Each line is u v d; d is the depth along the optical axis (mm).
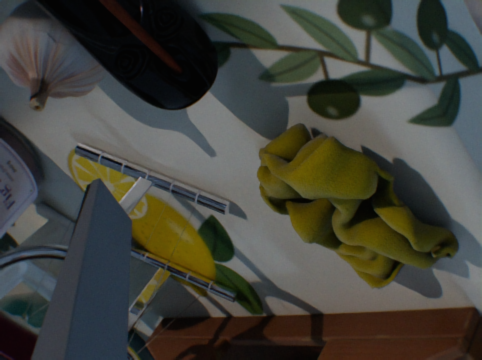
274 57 309
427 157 305
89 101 402
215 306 501
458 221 322
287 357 486
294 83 314
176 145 390
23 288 685
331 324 421
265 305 465
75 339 137
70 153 453
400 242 317
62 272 154
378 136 311
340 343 402
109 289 160
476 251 330
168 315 552
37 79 328
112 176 447
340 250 355
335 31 282
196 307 518
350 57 288
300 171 294
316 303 432
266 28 299
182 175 407
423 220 334
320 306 432
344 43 284
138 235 484
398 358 363
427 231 314
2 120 469
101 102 397
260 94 329
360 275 360
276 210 350
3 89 441
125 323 160
